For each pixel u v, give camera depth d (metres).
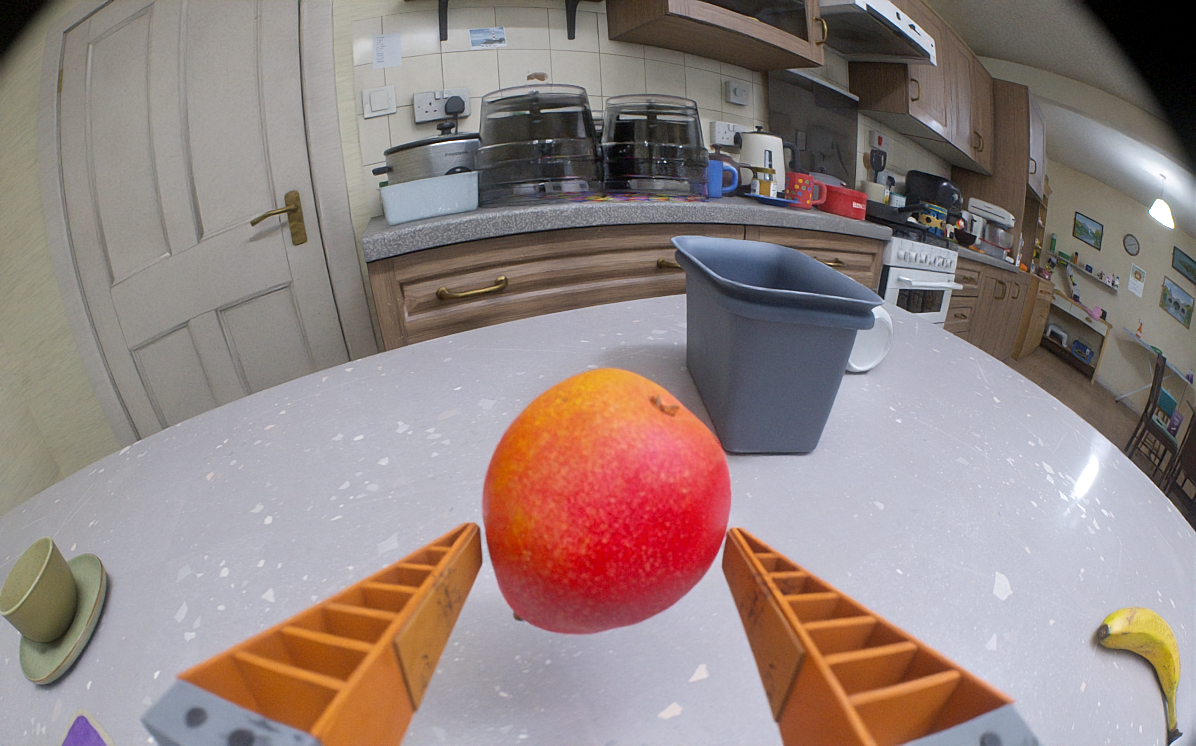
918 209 0.800
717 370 0.335
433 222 0.570
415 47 0.730
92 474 0.376
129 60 0.335
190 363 0.969
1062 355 2.880
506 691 0.197
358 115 0.797
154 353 0.890
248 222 0.841
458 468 0.341
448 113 0.850
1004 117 0.970
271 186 0.816
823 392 0.289
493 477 0.118
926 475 0.301
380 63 0.726
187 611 0.223
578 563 0.099
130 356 0.840
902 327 0.612
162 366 0.924
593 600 0.103
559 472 0.104
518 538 0.108
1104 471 0.266
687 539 0.102
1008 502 0.260
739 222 0.741
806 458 0.329
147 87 0.436
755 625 0.093
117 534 0.282
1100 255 1.786
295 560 0.267
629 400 0.108
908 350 0.525
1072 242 2.149
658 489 0.099
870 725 0.053
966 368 0.487
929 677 0.051
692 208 0.694
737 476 0.317
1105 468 0.270
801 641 0.070
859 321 0.239
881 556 0.241
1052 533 0.220
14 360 0.558
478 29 0.749
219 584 0.246
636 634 0.220
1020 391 0.434
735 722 0.174
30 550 0.170
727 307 0.257
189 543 0.277
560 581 0.102
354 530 0.290
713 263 0.402
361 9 0.598
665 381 0.439
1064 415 0.379
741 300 0.248
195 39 0.428
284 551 0.273
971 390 0.428
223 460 0.373
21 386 0.613
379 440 0.380
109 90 0.356
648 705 0.187
